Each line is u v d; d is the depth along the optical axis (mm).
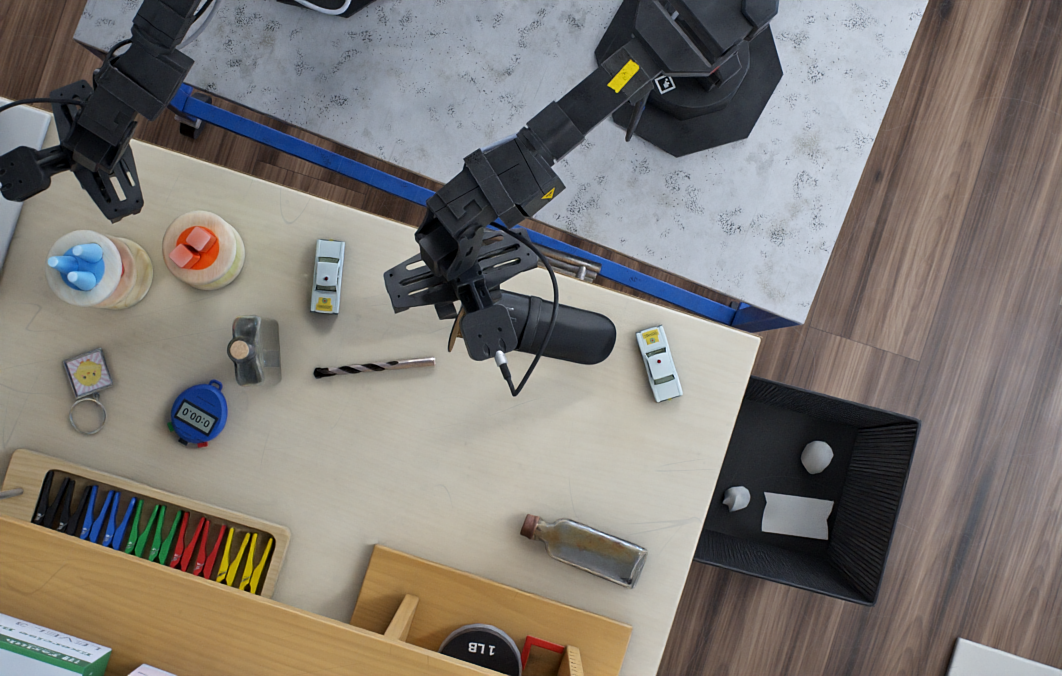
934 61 2987
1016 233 2979
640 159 2220
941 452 2968
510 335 1826
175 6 1847
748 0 1774
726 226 2217
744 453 2964
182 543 2105
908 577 2962
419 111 2221
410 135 2220
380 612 2104
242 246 2128
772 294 2215
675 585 2125
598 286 2138
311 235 2137
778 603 2961
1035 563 2963
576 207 2218
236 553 2116
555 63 2223
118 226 2137
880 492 2763
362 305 2134
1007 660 2938
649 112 2212
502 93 2222
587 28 2224
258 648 1525
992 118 2984
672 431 2130
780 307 2214
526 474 2129
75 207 2137
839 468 2963
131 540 2105
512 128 2221
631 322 2134
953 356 2973
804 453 2945
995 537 2964
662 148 2211
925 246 2978
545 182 1761
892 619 2960
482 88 2222
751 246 2217
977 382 2971
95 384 2127
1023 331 2974
